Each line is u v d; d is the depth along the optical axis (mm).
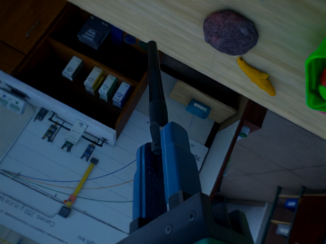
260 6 244
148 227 129
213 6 269
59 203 1779
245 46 280
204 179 1817
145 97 2113
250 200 5709
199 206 111
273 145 2659
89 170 1854
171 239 114
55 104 1514
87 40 1794
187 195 135
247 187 4769
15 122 1881
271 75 323
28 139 1851
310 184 3168
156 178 175
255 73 319
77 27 1964
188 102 2064
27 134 1859
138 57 2036
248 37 270
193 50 350
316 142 2216
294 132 2234
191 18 298
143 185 164
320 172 2724
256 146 2882
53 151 1861
